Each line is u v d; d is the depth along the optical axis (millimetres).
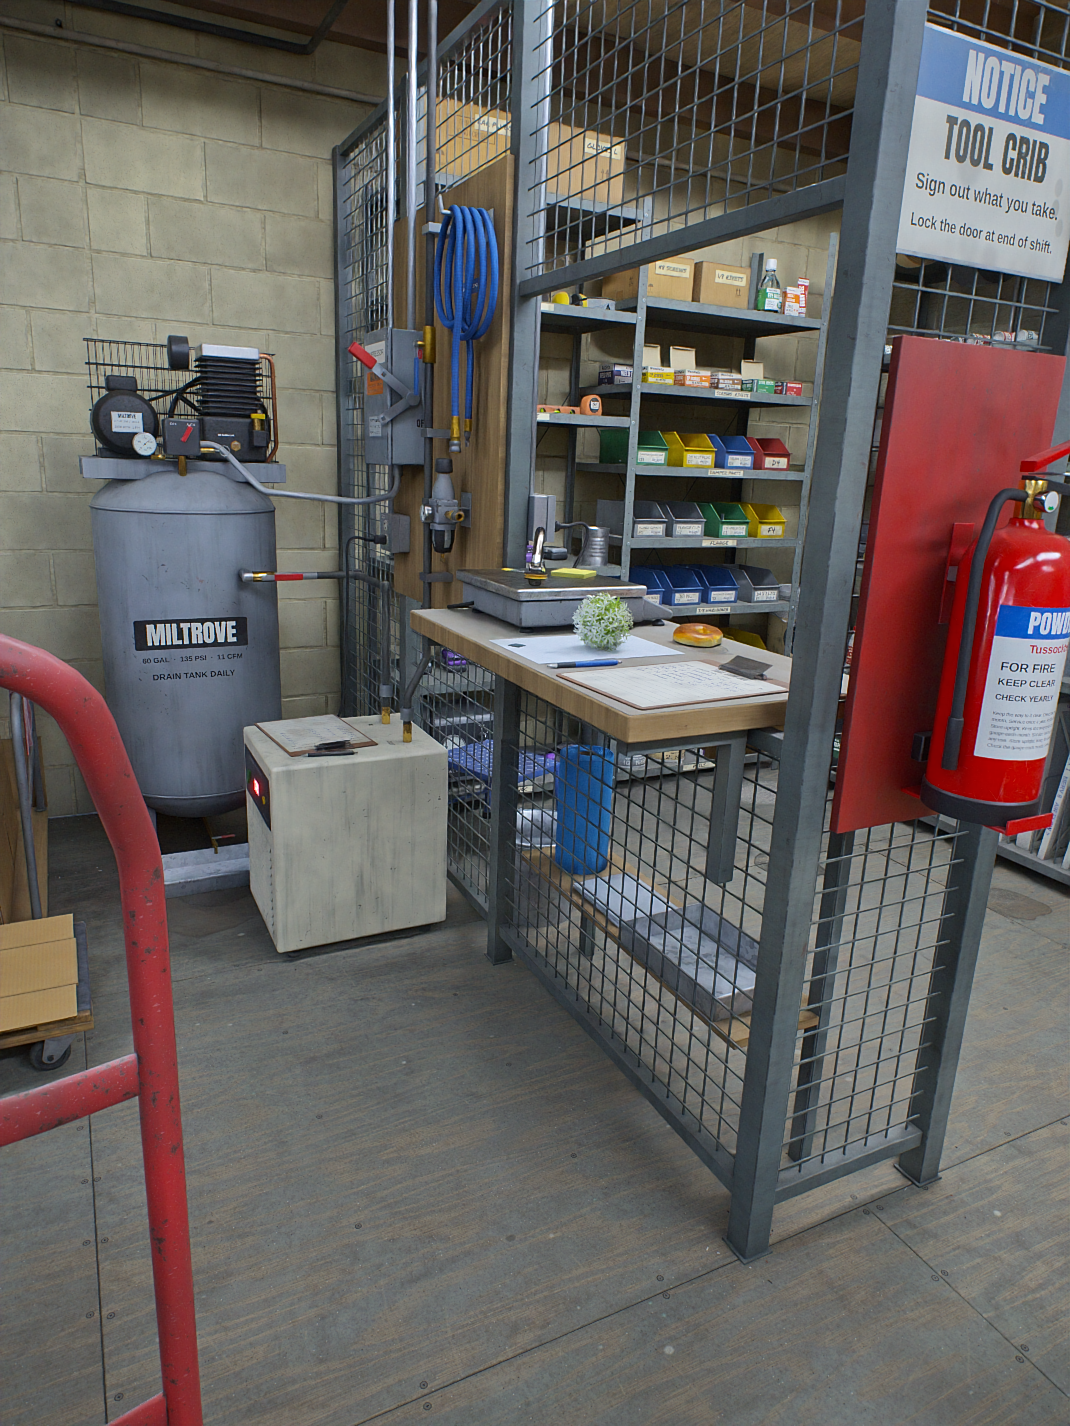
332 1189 1633
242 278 3021
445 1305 1420
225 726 2722
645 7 3091
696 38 3236
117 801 517
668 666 1560
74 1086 572
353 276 3172
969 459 1266
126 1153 1696
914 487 1233
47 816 3034
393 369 2349
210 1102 1836
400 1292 1439
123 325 2905
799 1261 1525
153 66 2772
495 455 2073
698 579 3727
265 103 2927
